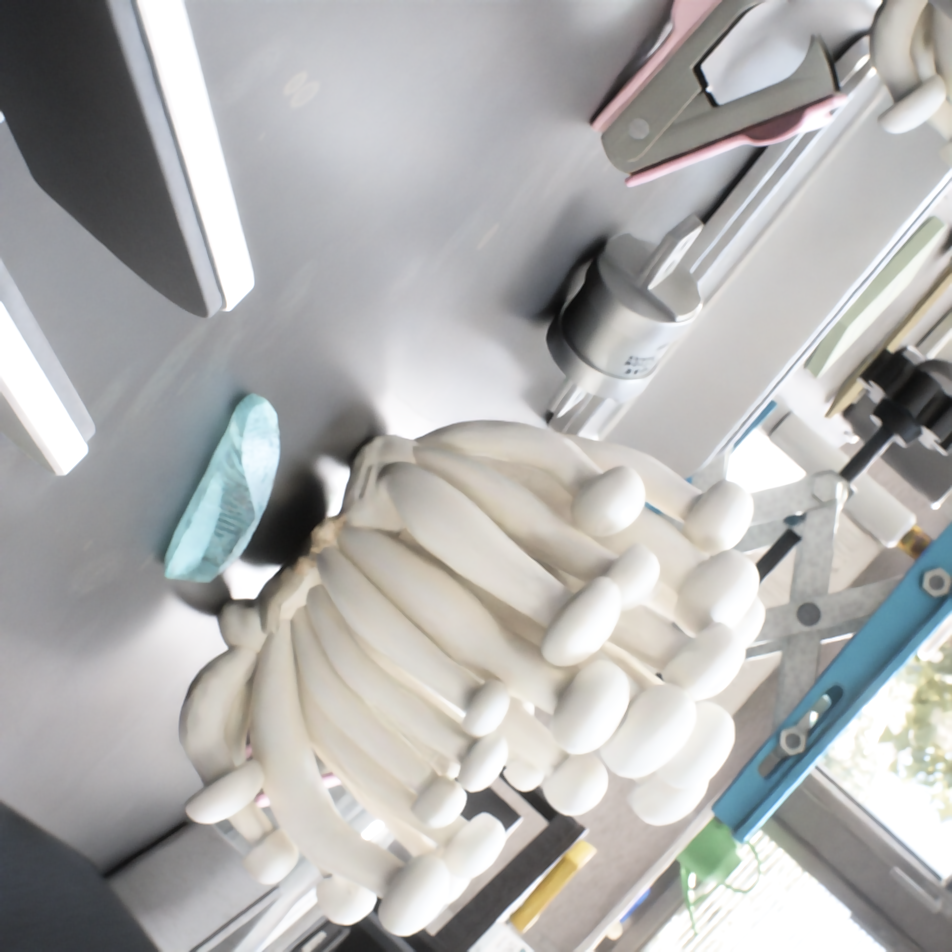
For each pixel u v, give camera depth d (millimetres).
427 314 534
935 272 1573
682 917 6628
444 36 402
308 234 421
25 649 470
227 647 582
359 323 492
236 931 782
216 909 741
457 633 561
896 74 652
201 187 218
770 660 6291
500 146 481
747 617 597
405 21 381
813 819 6448
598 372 637
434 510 559
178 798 729
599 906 6707
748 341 764
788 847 6465
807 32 648
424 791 562
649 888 6646
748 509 595
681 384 775
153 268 254
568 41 465
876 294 1272
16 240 320
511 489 571
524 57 449
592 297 628
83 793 612
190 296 250
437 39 400
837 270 749
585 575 569
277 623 568
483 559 557
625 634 580
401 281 495
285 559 602
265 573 595
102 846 686
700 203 705
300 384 490
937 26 649
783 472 1798
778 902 6519
